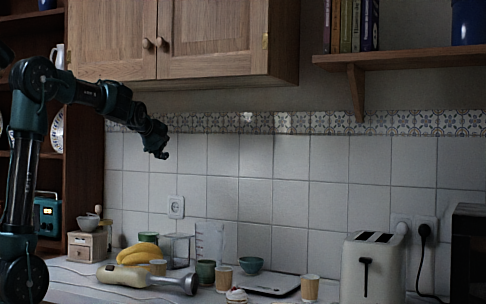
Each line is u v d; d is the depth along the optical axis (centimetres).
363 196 178.5
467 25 148.2
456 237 127.3
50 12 215.8
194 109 211.9
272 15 165.1
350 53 159.1
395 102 174.1
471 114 162.3
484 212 132.0
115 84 155.1
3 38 263.7
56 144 239.0
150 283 164.5
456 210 134.9
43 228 232.5
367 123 177.6
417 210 170.2
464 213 129.3
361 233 150.4
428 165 168.5
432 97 168.5
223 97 205.4
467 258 126.1
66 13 211.4
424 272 169.2
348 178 181.0
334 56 161.5
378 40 176.6
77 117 217.6
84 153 222.0
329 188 184.2
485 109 160.4
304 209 188.7
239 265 201.5
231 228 203.1
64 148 212.4
